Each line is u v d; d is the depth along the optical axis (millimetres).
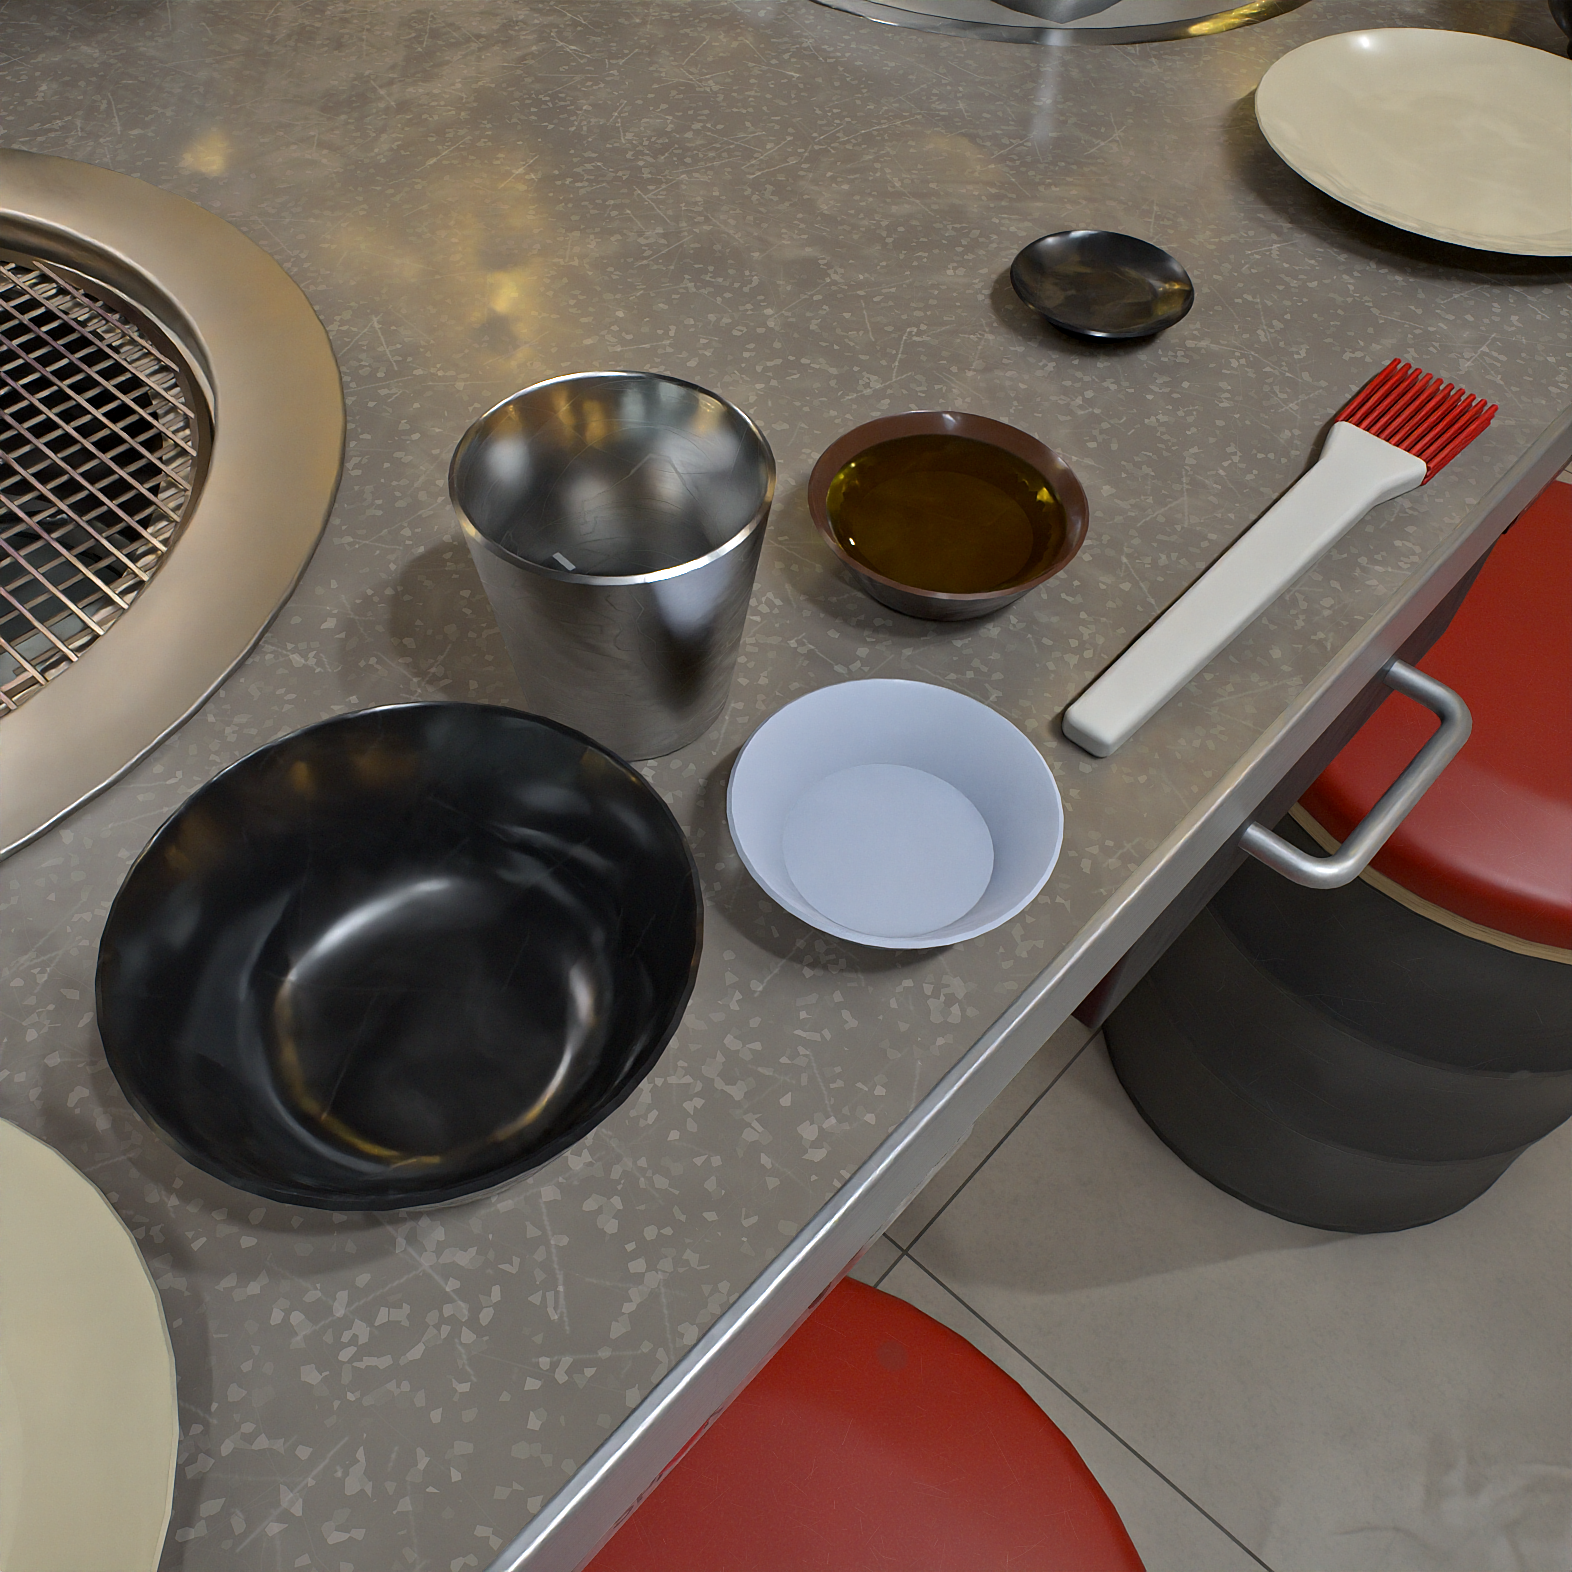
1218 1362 1016
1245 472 463
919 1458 551
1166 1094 1084
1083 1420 989
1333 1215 1060
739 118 587
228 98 582
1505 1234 1082
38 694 384
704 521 380
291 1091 306
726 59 617
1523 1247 1076
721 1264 301
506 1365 287
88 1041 326
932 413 435
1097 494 454
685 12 642
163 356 491
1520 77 607
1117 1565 541
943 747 370
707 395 357
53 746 373
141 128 565
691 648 345
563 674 349
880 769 373
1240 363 498
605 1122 319
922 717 369
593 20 634
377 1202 249
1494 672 813
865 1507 539
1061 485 422
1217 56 636
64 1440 266
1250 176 575
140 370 490
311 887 326
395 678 396
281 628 406
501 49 615
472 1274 297
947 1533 534
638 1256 301
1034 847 344
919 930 344
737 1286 298
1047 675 406
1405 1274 1060
